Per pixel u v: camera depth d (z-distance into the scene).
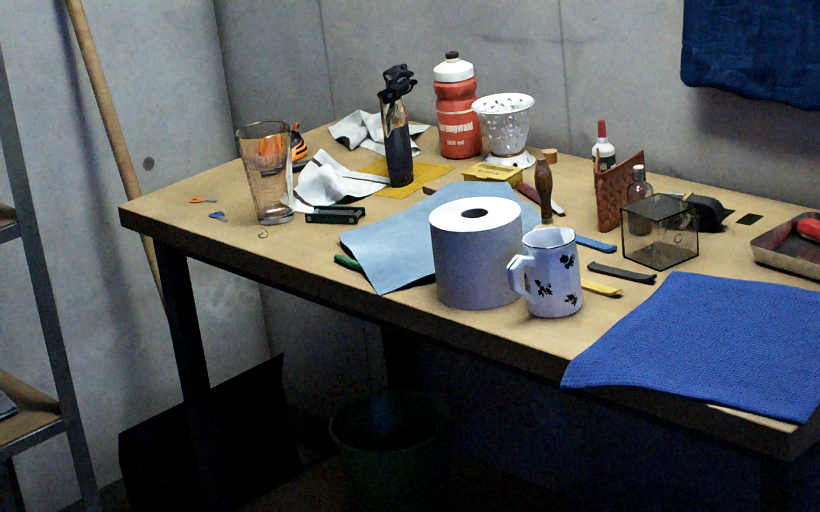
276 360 3.112
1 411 2.644
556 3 2.433
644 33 2.316
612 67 2.391
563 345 1.866
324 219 2.353
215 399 3.030
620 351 1.824
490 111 2.517
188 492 3.034
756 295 1.922
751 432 1.645
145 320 3.203
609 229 2.190
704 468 2.543
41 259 2.532
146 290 3.189
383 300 2.075
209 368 3.353
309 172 2.523
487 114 2.441
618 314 1.929
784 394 1.673
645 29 2.312
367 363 3.188
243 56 3.141
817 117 2.126
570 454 2.795
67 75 2.947
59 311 3.047
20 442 2.578
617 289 1.979
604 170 2.311
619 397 1.787
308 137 2.780
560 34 2.450
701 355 1.787
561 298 1.933
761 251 1.998
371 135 2.706
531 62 2.522
